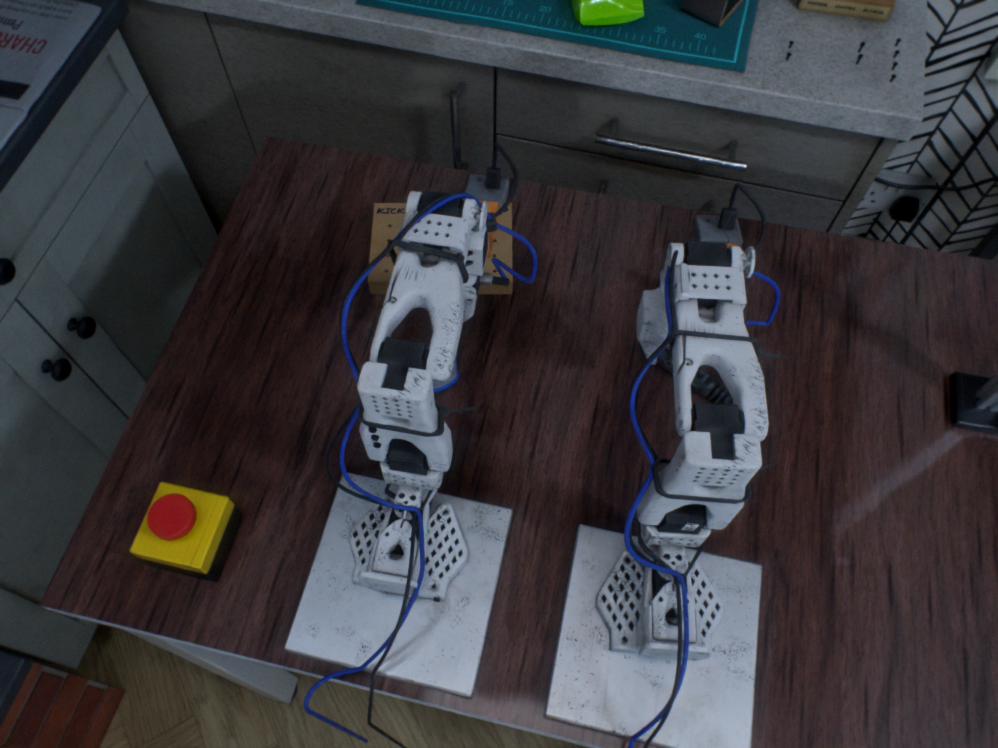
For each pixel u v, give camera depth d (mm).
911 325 888
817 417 837
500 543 762
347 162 1009
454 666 711
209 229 1530
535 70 1039
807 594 752
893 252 935
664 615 662
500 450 824
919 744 693
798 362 868
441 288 608
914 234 1787
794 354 873
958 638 733
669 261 623
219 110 1311
